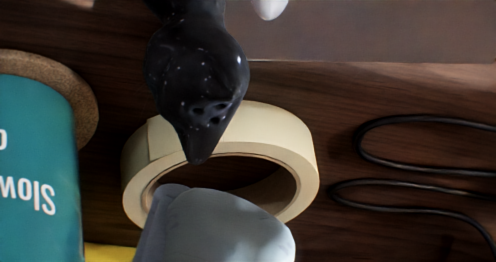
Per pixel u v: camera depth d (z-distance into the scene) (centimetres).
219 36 32.3
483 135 56.8
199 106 32.2
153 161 50.3
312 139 54.9
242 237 8.6
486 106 54.4
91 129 50.7
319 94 51.5
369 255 67.8
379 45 46.0
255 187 57.9
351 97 52.1
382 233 65.3
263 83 50.1
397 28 45.1
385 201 61.8
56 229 43.3
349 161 57.3
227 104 32.4
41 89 46.6
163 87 32.2
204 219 8.6
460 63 48.0
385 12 44.1
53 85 47.3
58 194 44.4
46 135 45.5
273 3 27.6
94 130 50.8
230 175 57.0
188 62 31.7
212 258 8.2
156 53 32.4
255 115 50.8
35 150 44.6
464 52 47.2
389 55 46.7
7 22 44.0
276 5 27.7
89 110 49.3
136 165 51.2
